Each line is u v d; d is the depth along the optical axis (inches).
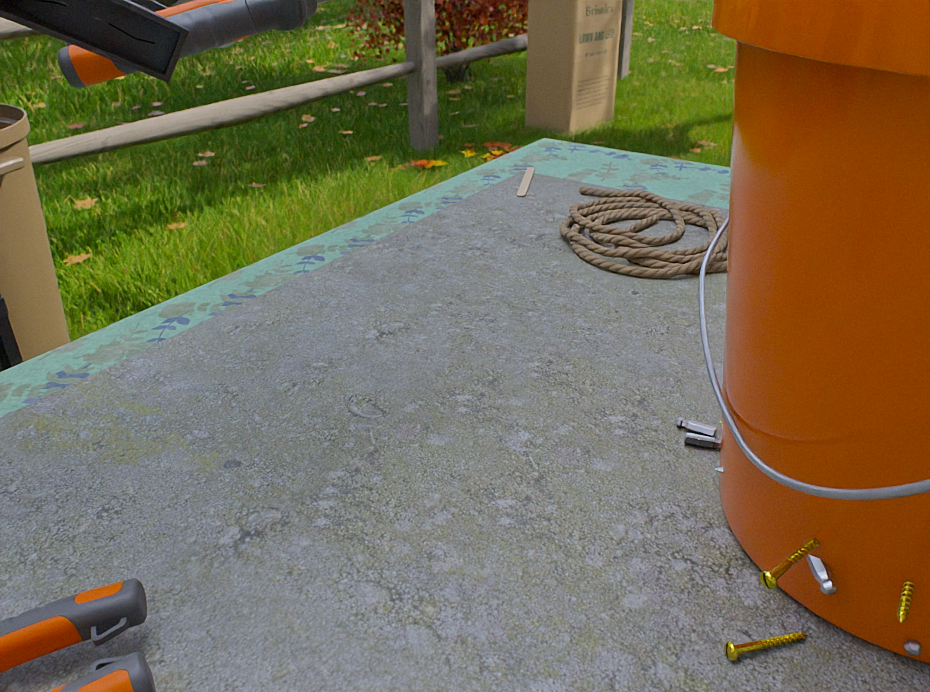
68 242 108.87
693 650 13.24
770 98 10.88
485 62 230.36
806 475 12.51
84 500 16.81
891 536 11.77
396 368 21.58
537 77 160.26
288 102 122.12
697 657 13.12
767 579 12.20
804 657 13.09
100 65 13.82
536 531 15.83
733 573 14.77
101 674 11.64
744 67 11.65
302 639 13.52
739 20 10.63
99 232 117.42
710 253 19.19
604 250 27.84
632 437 18.63
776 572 12.32
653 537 15.64
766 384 12.74
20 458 18.15
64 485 17.27
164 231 111.85
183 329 23.82
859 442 11.40
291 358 22.13
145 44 13.73
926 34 8.16
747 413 13.62
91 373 21.57
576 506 16.49
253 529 15.96
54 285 75.73
